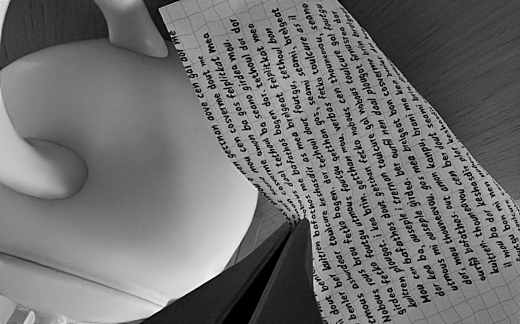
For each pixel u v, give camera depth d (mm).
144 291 117
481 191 102
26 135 95
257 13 100
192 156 111
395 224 105
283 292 60
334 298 99
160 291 123
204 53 99
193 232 113
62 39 175
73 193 93
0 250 99
